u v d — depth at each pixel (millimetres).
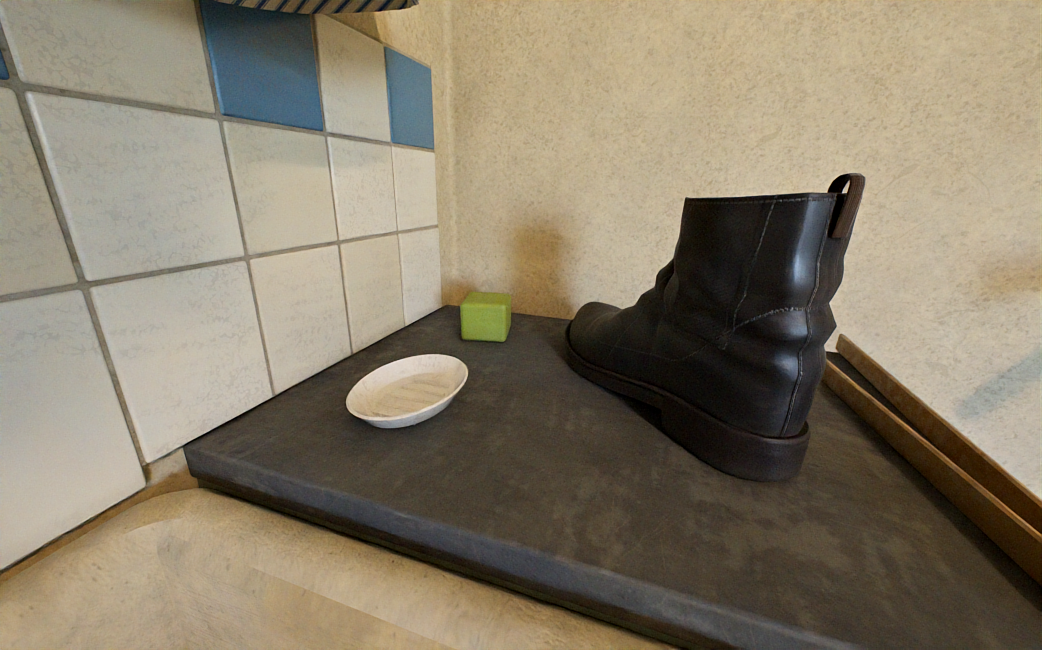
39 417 223
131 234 252
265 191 333
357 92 415
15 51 200
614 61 519
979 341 485
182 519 255
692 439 300
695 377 298
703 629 199
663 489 268
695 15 479
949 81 427
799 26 452
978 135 433
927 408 335
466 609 205
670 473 283
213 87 288
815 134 476
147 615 248
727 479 279
